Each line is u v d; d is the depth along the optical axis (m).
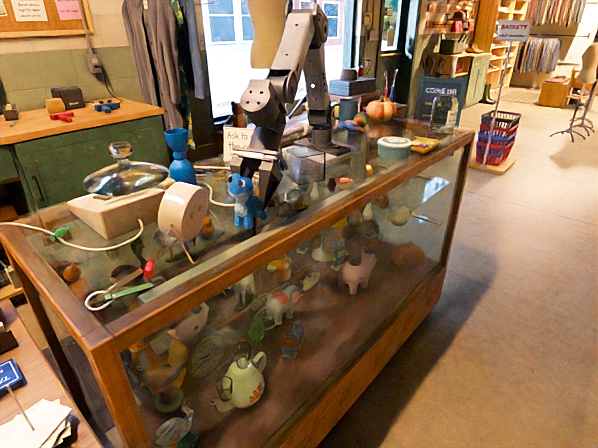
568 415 1.397
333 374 1.228
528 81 8.988
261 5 2.681
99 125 1.944
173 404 0.857
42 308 0.889
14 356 0.713
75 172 1.926
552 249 2.451
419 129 1.602
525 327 1.818
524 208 3.002
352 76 3.833
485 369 1.598
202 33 2.861
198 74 2.373
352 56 4.510
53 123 1.861
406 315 1.529
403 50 5.498
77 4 2.175
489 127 3.631
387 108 1.548
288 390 1.157
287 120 3.598
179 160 0.890
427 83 4.125
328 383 1.197
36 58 2.119
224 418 1.073
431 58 5.778
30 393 0.640
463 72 6.148
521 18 8.018
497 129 3.590
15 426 0.553
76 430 0.581
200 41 2.818
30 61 2.102
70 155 1.882
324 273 1.703
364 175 1.886
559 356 1.653
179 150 0.876
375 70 4.842
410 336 1.775
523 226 2.734
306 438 1.138
